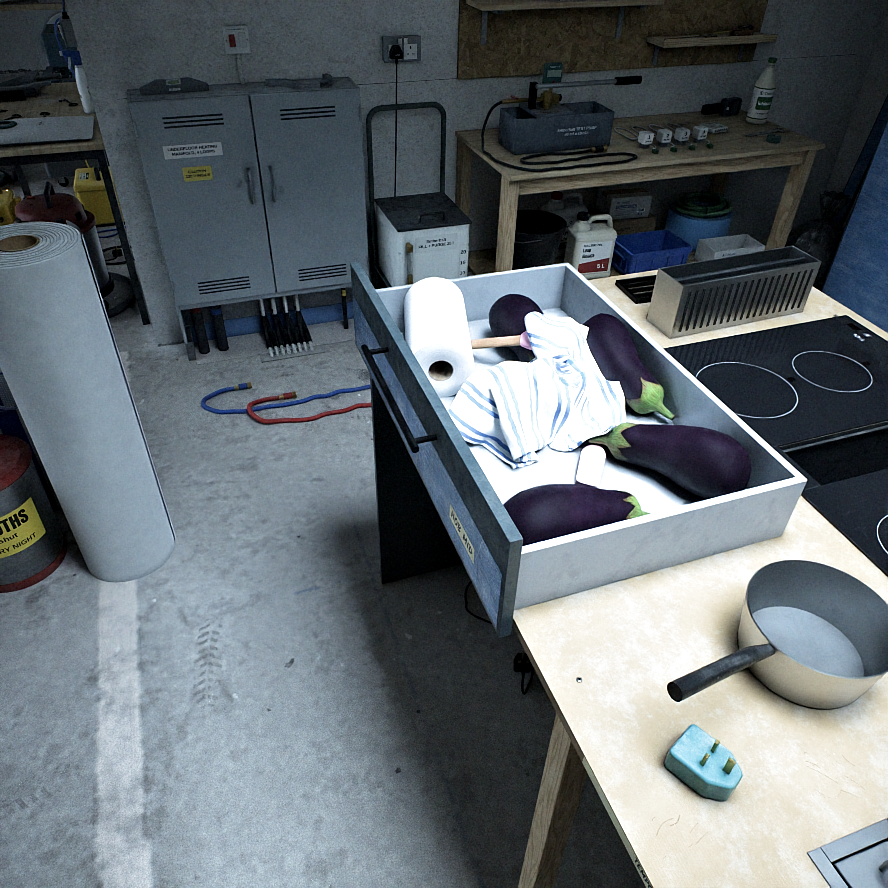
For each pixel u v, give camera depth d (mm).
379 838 1594
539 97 2817
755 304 1588
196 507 2388
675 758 794
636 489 1162
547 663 920
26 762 1710
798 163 3041
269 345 3130
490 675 1919
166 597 2097
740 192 3705
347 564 2209
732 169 2948
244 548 2251
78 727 1781
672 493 1156
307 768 1713
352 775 1702
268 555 2231
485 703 1855
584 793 1681
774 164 3003
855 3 3276
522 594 966
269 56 2624
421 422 1140
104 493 1927
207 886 1513
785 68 3358
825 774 815
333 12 2607
